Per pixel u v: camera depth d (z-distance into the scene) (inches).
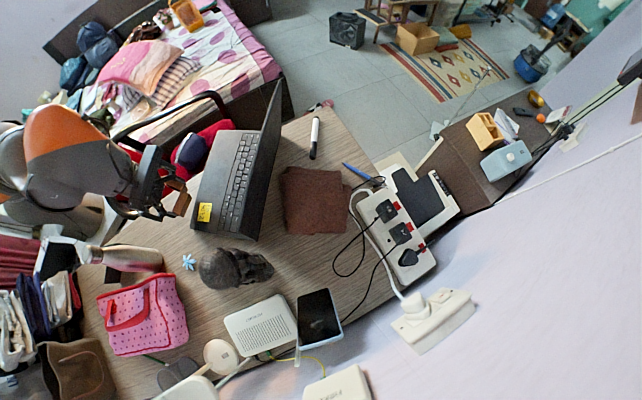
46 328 11.21
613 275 3.32
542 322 4.74
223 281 10.57
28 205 13.78
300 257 19.61
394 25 72.07
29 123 4.84
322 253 19.66
